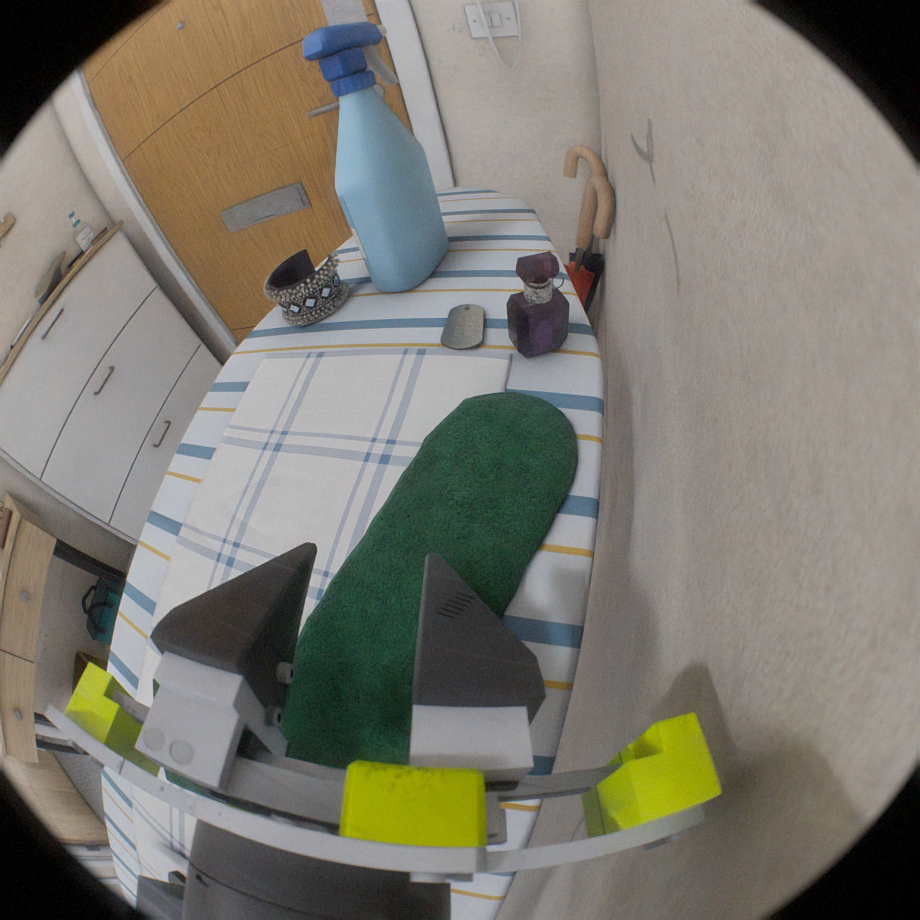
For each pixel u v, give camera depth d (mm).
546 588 189
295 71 426
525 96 468
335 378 286
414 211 276
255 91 458
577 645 173
